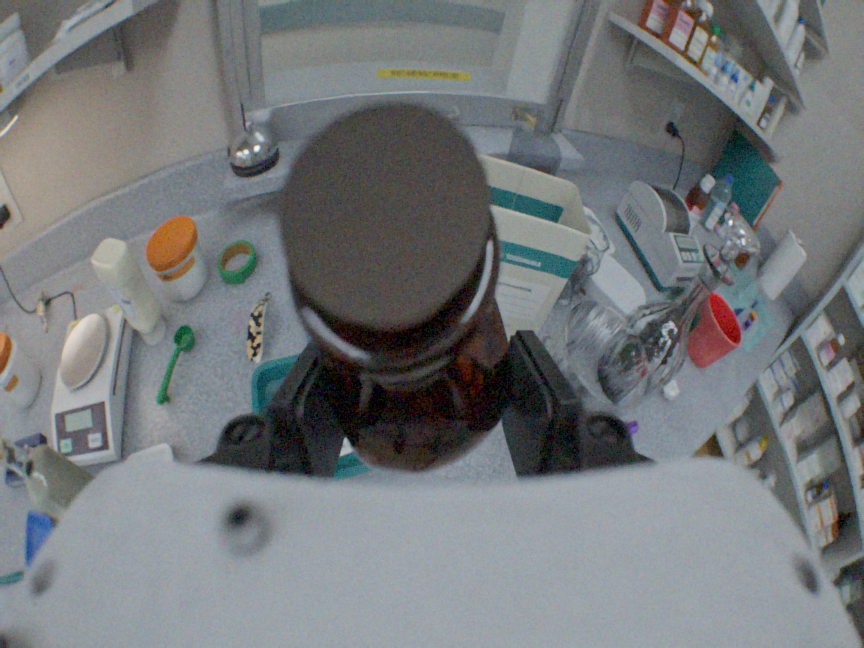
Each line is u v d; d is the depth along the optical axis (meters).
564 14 0.459
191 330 0.376
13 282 0.313
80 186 0.341
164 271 0.360
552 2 0.473
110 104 0.292
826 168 0.467
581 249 0.313
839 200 0.440
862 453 0.319
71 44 0.116
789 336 0.664
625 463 0.052
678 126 0.729
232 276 0.432
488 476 0.365
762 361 0.555
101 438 0.268
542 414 0.072
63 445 0.243
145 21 0.243
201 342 0.391
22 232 0.292
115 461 0.276
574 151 0.604
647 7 0.363
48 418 0.271
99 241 0.416
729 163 0.768
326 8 1.347
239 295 0.436
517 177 0.354
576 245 0.311
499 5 1.596
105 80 0.261
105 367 0.298
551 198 0.366
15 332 0.306
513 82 0.669
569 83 0.538
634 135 0.726
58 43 0.103
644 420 0.427
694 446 0.413
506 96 0.550
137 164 0.390
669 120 0.699
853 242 0.409
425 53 1.756
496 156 0.538
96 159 0.333
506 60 1.776
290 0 1.251
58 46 0.105
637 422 0.406
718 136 0.797
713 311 0.492
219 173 0.467
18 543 0.159
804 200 0.615
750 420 0.947
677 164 0.829
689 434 0.424
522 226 0.306
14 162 0.206
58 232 0.344
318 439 0.079
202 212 0.502
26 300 0.345
